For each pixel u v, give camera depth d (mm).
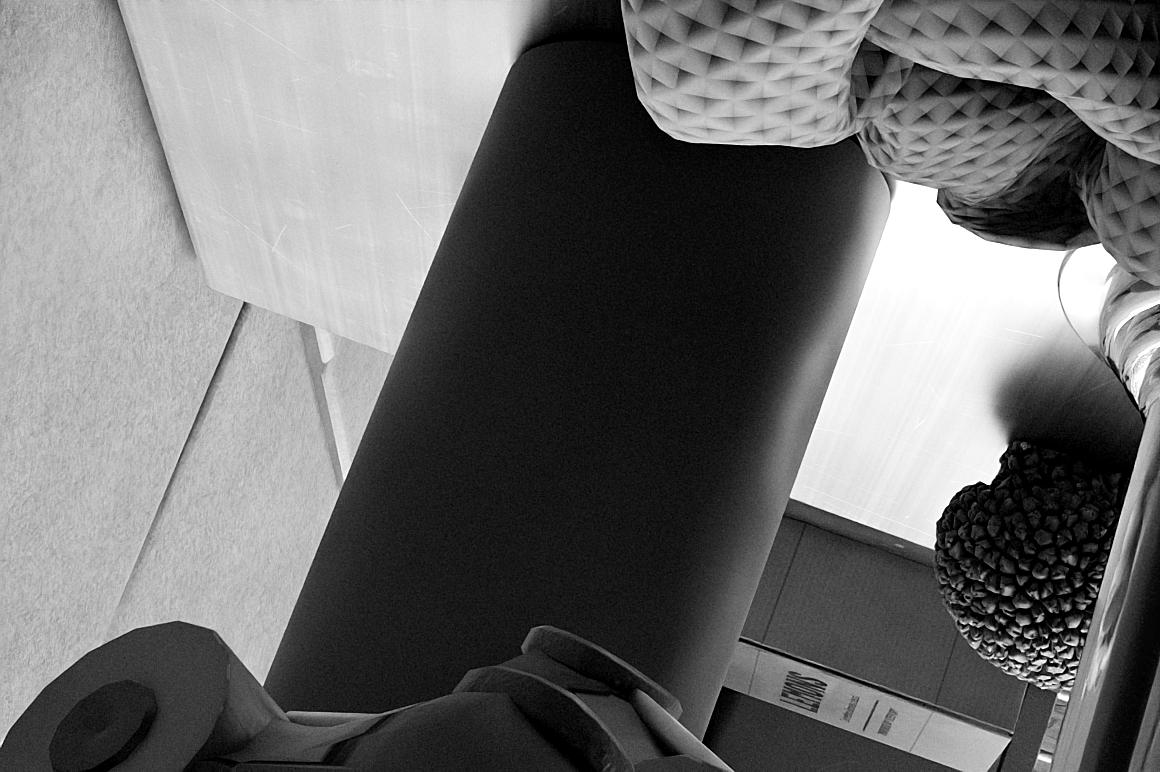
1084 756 502
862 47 406
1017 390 641
